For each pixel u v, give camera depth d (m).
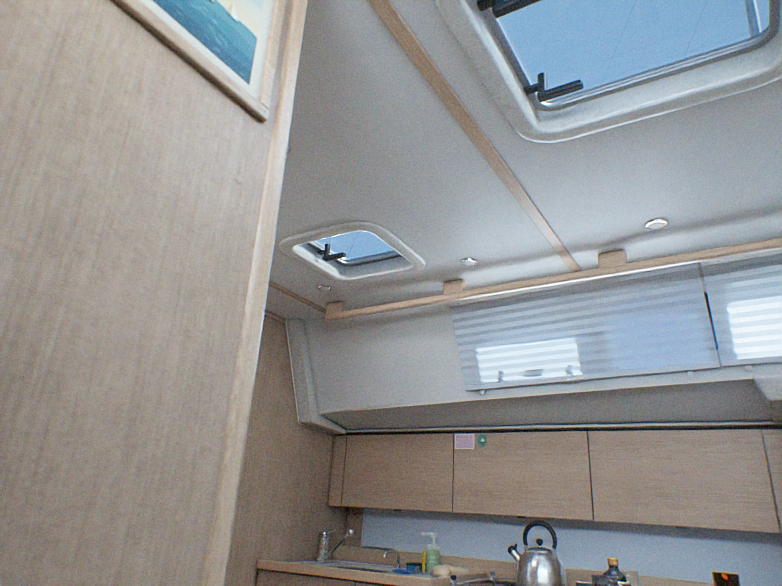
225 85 0.735
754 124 1.315
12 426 0.481
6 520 0.469
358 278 2.262
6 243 0.497
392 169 1.555
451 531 2.739
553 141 1.385
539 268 2.107
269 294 2.521
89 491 0.527
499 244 1.942
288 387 2.798
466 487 2.589
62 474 0.509
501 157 1.477
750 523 2.036
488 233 1.871
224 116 0.740
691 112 1.286
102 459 0.541
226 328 0.691
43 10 0.556
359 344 2.689
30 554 0.480
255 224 0.760
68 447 0.517
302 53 1.181
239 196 0.742
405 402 2.576
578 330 2.154
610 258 1.935
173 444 0.607
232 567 2.357
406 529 2.857
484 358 2.355
